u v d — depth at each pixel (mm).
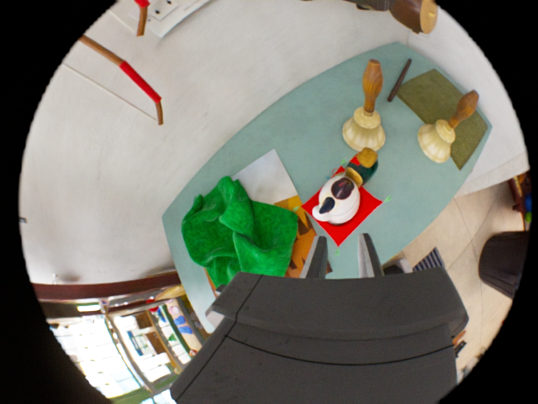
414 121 197
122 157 208
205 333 1150
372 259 69
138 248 502
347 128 238
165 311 1083
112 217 292
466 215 532
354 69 254
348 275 222
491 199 376
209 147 347
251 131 334
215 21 108
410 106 198
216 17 102
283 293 51
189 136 286
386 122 222
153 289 347
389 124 219
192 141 302
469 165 134
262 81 259
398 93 209
